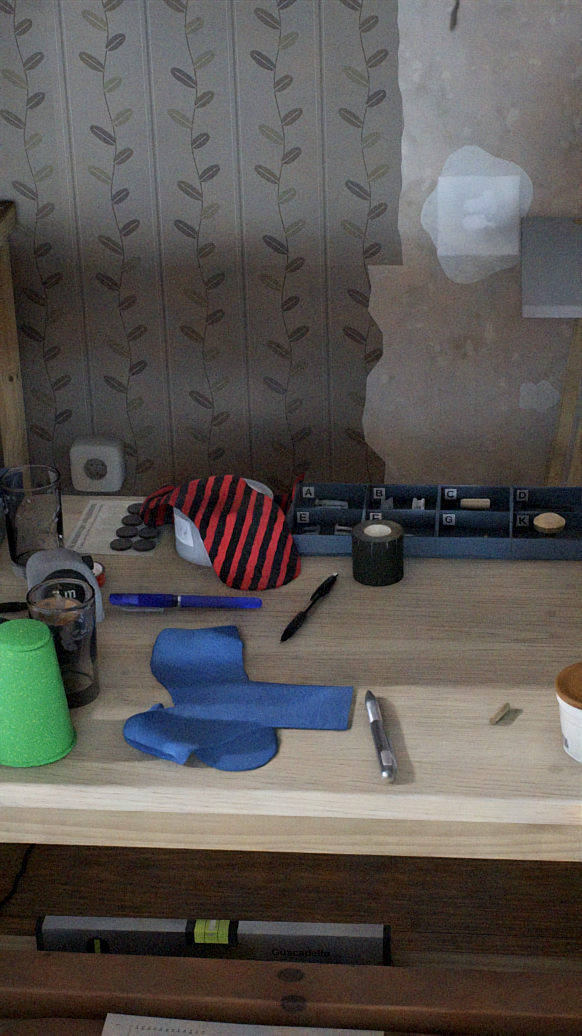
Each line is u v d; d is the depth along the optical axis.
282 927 2.190
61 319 3.200
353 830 1.660
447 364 3.168
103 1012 2.120
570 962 2.199
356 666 1.770
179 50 2.991
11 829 1.694
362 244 3.094
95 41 2.998
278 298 3.147
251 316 3.165
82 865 2.766
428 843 1.658
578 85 2.955
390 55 2.963
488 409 3.194
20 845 2.815
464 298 3.117
